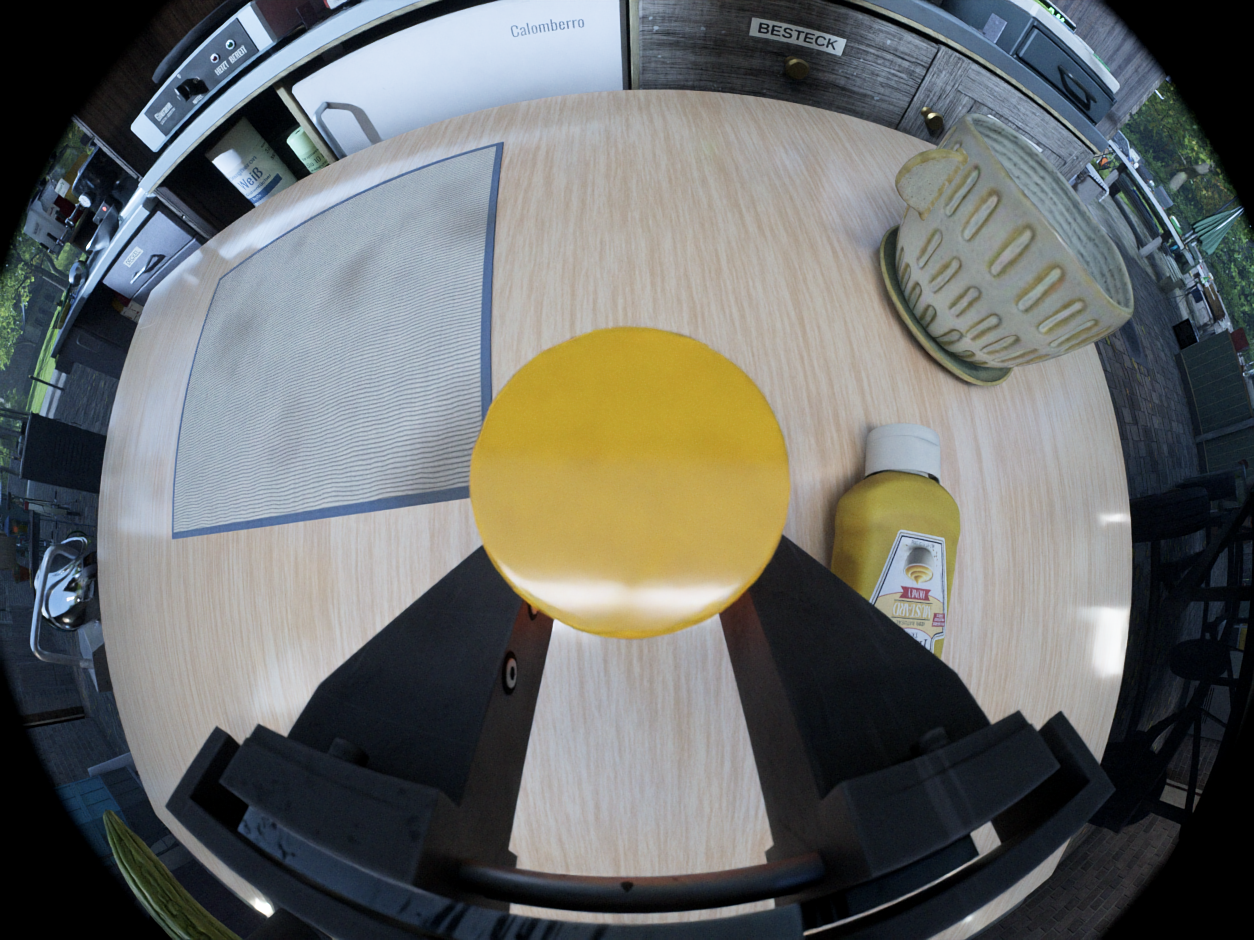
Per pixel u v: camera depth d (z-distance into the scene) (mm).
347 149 364
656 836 153
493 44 267
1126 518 173
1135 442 933
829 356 201
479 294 209
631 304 207
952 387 197
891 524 142
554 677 173
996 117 236
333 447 194
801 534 183
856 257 215
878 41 210
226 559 183
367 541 186
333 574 182
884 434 162
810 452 191
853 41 224
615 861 149
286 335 211
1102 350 1032
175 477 194
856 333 203
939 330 176
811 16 206
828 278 211
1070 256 72
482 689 51
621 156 234
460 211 224
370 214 231
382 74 260
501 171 234
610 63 322
